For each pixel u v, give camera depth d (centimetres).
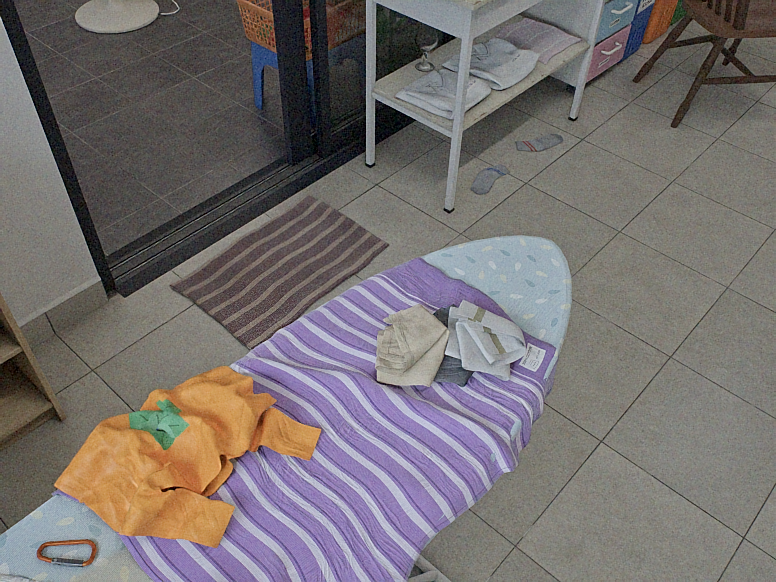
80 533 81.4
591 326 222.7
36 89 176.5
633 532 176.3
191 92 310.5
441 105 238.0
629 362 213.2
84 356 209.9
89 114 296.9
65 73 318.9
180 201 259.6
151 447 85.5
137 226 249.7
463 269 112.4
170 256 238.9
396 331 100.4
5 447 187.8
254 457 88.1
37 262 199.1
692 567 170.6
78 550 80.0
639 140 293.4
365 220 254.8
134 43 339.0
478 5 201.6
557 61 267.9
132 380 204.3
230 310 222.8
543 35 281.0
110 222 250.8
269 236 246.9
